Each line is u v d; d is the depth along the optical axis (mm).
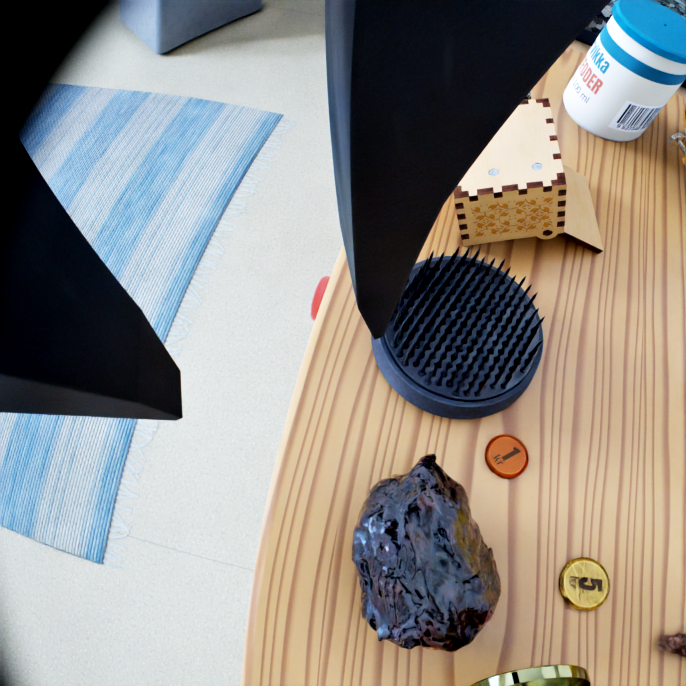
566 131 346
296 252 1029
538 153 256
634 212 345
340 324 237
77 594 636
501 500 246
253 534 837
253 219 1002
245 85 1078
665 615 262
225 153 1003
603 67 312
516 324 257
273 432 908
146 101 925
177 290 879
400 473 229
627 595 257
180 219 914
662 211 357
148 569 723
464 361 238
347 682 191
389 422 234
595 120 344
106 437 740
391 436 232
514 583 236
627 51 296
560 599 242
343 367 232
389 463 228
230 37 1094
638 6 296
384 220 55
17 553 587
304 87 1158
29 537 609
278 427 915
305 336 990
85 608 638
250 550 826
